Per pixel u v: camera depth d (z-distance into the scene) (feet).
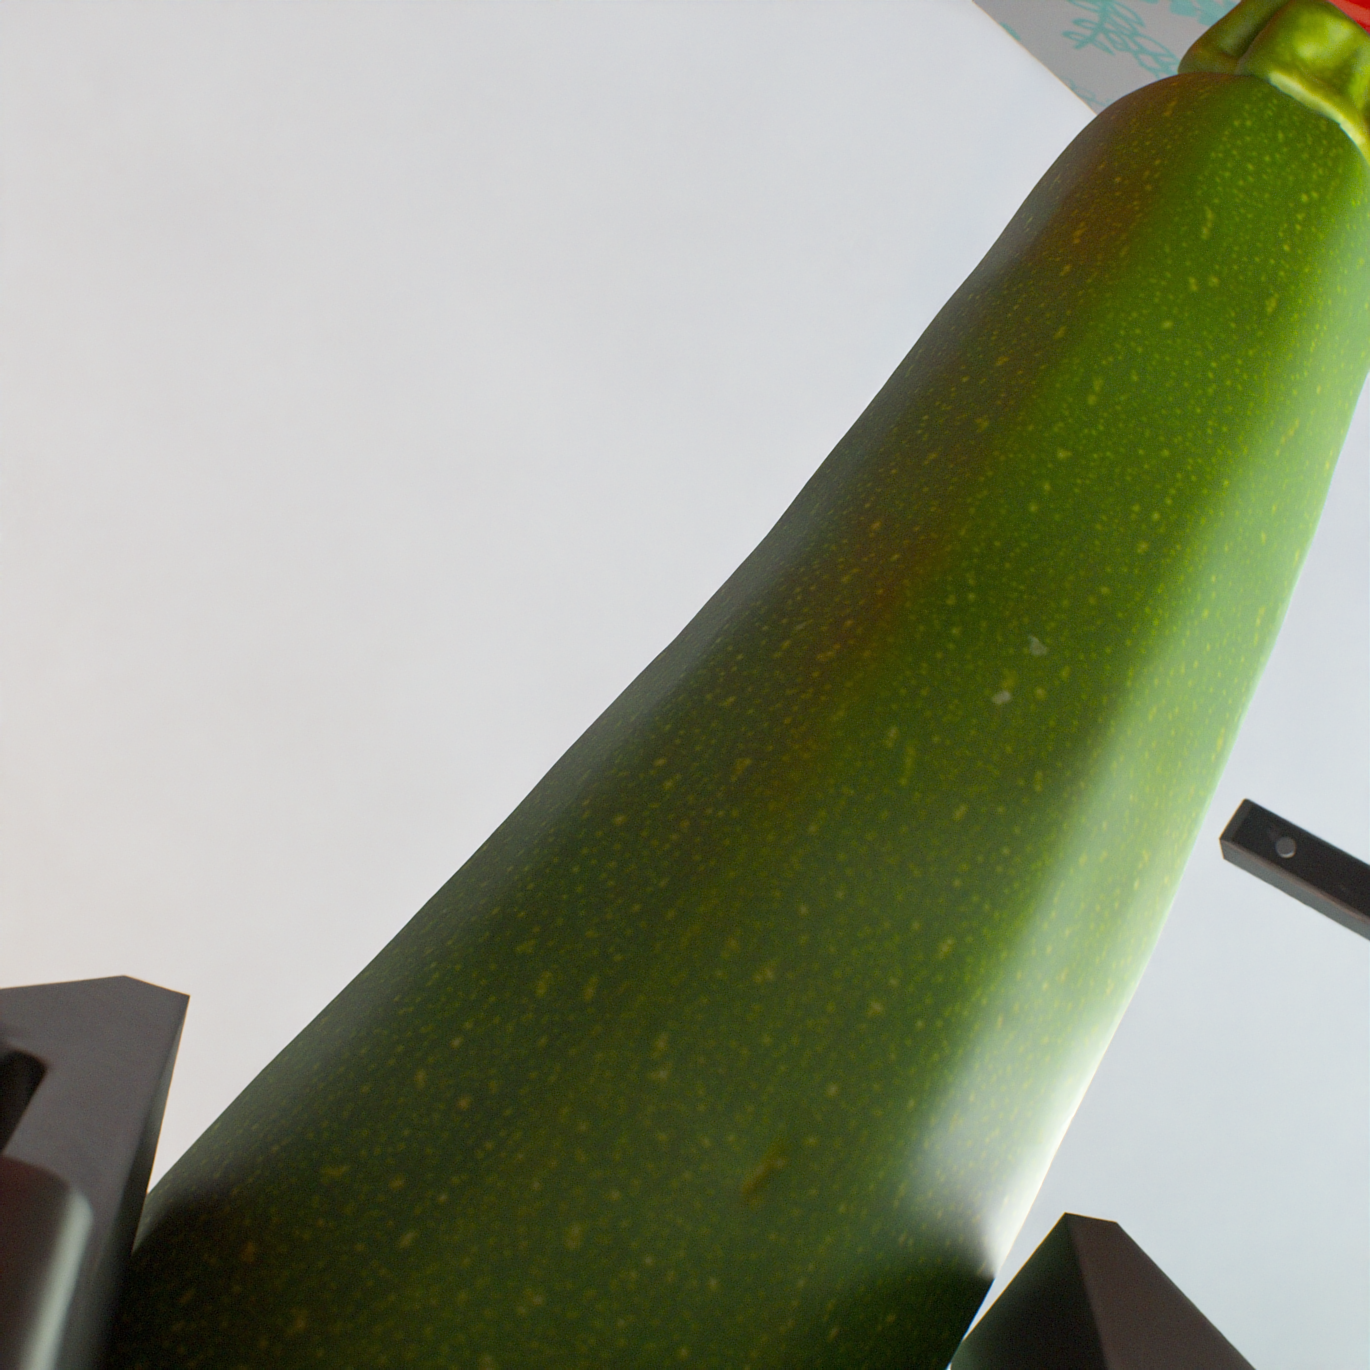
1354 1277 7.213
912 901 0.326
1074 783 0.350
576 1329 0.278
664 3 2.725
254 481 2.646
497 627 3.034
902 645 0.355
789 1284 0.291
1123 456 0.393
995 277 0.447
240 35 2.329
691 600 3.273
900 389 0.436
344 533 2.780
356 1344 0.271
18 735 2.559
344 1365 0.269
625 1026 0.306
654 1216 0.289
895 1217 0.307
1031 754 0.348
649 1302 0.282
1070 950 0.346
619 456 3.046
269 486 2.666
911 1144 0.311
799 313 3.157
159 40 2.257
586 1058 0.302
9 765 2.567
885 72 3.050
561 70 2.669
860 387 3.316
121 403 2.459
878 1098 0.309
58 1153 0.203
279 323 2.565
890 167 3.146
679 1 2.740
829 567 0.380
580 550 3.076
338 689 2.888
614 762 0.357
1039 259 0.438
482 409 2.844
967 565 0.370
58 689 2.574
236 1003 3.003
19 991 0.262
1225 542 0.399
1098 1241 0.329
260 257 2.501
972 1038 0.323
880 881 0.326
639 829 0.337
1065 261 0.432
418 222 2.636
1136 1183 5.329
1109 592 0.376
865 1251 0.302
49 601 2.510
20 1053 0.235
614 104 2.753
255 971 3.002
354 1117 0.305
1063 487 0.386
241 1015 3.019
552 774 0.380
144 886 2.800
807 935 0.319
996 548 0.374
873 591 0.367
